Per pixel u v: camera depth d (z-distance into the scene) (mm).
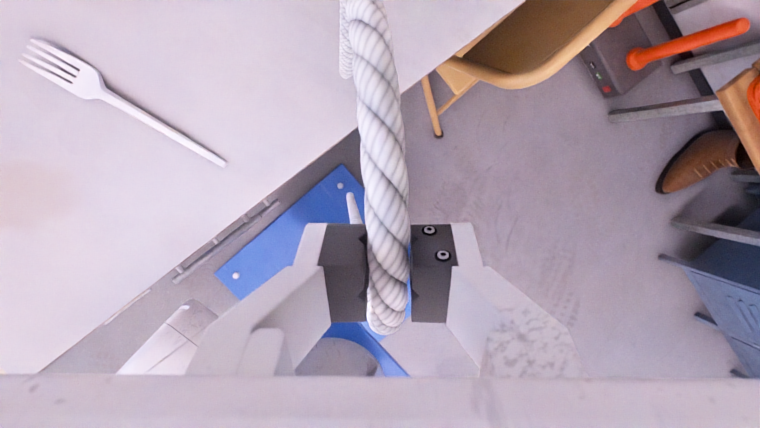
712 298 1317
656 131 1383
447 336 1387
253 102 451
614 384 51
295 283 77
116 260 455
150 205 451
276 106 454
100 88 417
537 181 1352
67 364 1238
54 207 439
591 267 1422
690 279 1358
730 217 1467
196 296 1260
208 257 608
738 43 1169
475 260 83
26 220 437
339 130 467
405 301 98
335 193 1260
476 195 1332
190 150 449
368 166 83
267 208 793
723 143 1275
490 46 649
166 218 456
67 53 420
